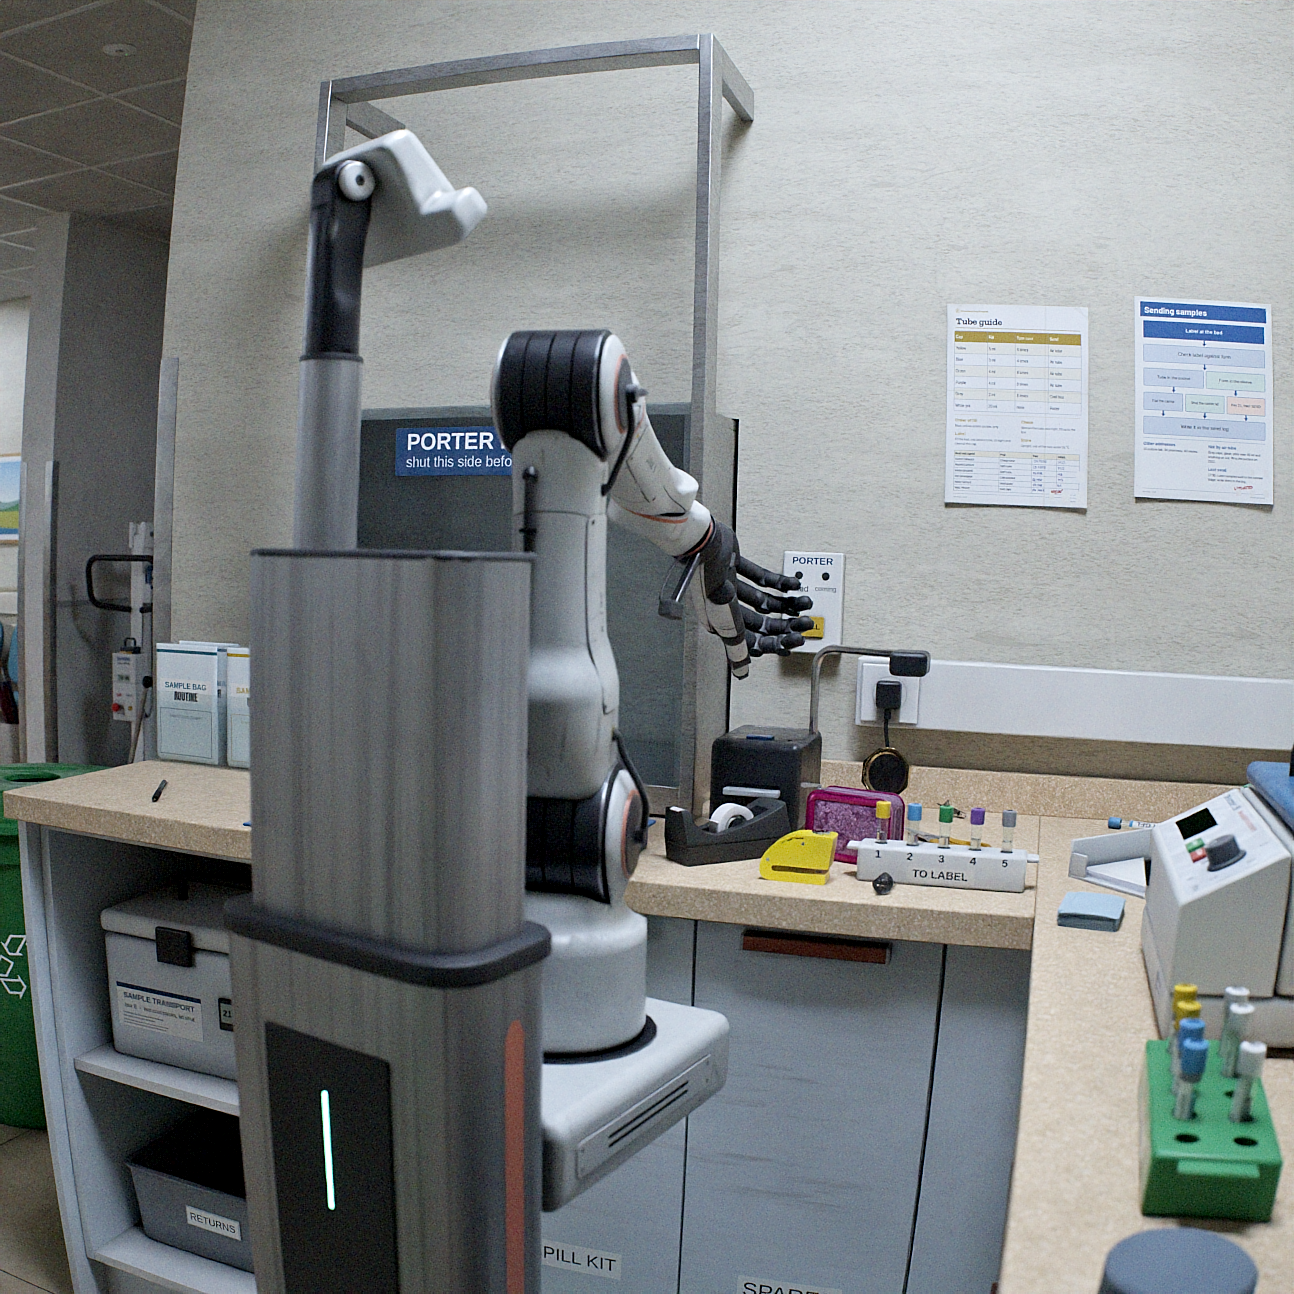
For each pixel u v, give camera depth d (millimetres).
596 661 1001
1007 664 1811
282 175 2161
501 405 966
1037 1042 932
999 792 1836
